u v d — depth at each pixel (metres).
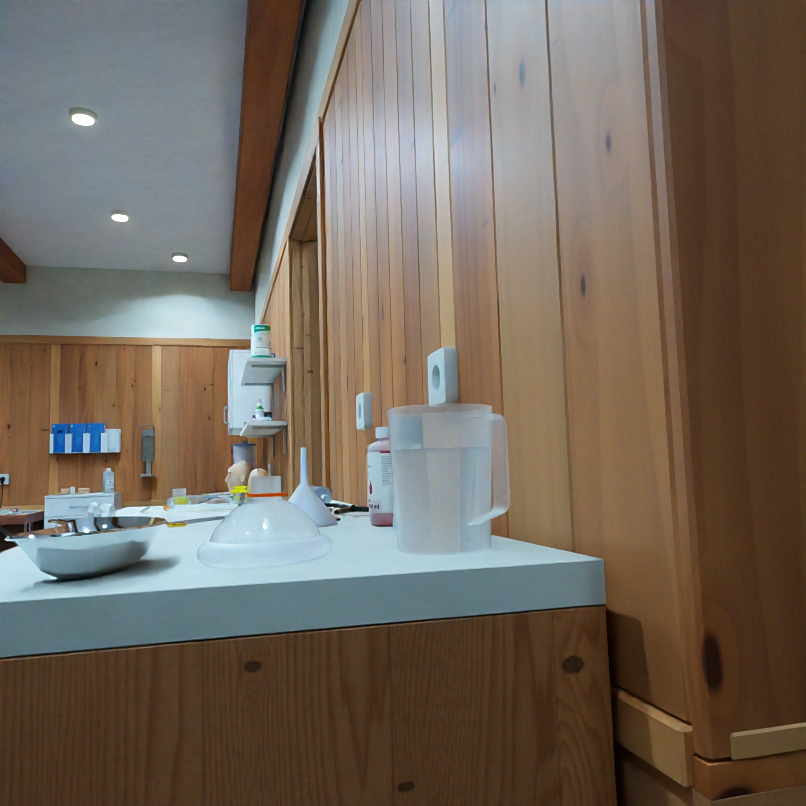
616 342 0.633
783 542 0.553
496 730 0.567
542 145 0.774
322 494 1.617
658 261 0.575
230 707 0.518
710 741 0.521
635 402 0.605
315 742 0.531
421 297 1.231
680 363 0.548
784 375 0.569
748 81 0.589
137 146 3.903
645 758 0.580
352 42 1.833
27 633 0.488
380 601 0.553
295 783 0.524
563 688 0.585
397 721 0.548
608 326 0.646
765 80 0.593
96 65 3.130
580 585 0.598
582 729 0.586
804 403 0.571
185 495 6.145
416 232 1.260
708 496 0.540
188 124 3.675
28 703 0.485
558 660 0.587
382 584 0.555
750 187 0.579
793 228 0.586
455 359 1.051
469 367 1.000
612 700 0.628
